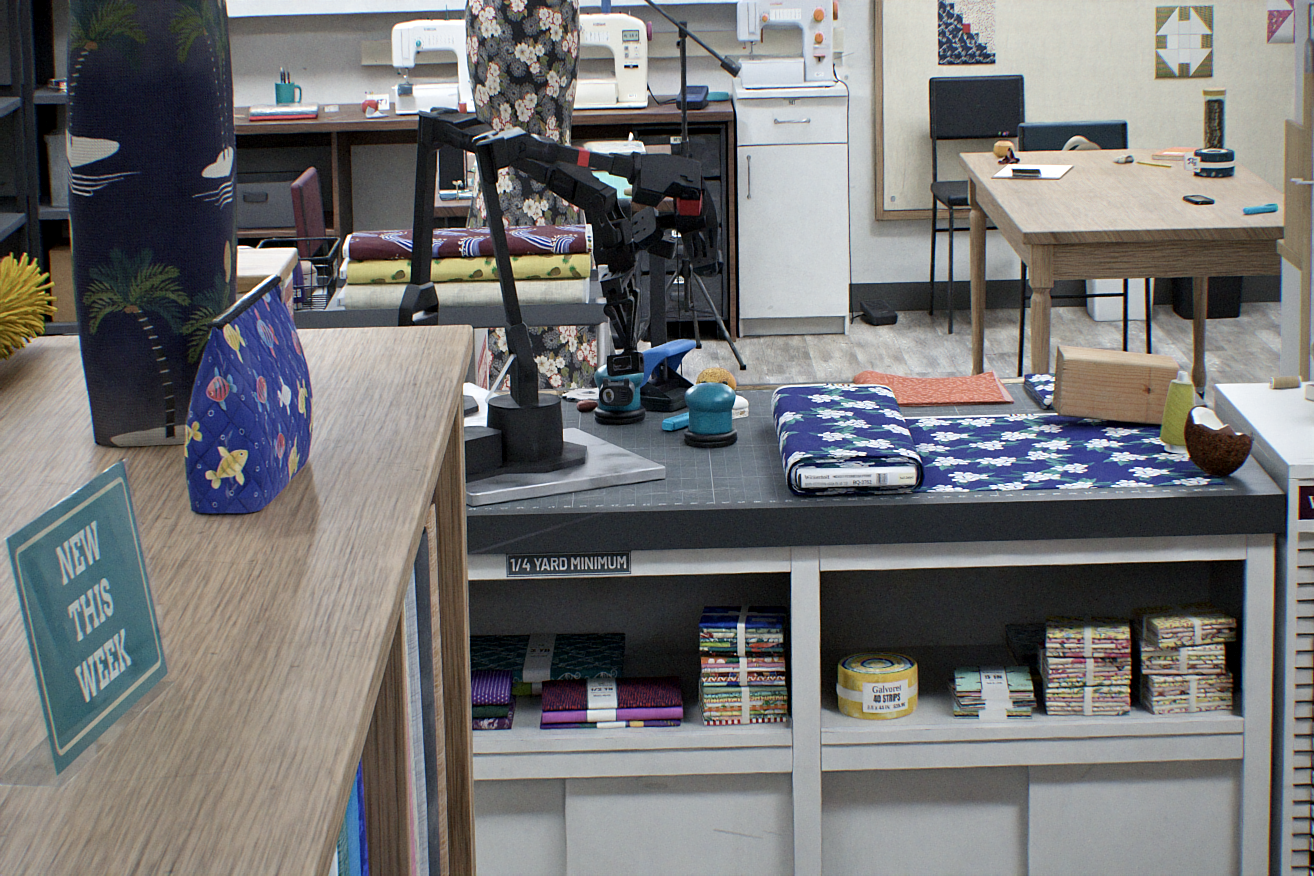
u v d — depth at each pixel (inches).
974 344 409.44
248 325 93.09
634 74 470.22
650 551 188.17
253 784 66.88
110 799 66.10
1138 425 206.68
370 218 491.66
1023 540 188.05
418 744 105.85
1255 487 188.79
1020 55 486.35
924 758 190.16
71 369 114.21
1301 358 282.85
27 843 63.47
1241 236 340.60
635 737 189.83
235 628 79.10
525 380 195.40
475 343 288.80
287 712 71.94
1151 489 188.96
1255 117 487.80
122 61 98.28
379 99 478.69
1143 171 386.43
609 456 198.17
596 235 357.29
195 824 64.41
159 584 83.58
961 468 195.67
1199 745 190.03
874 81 487.99
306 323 266.84
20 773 67.96
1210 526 187.22
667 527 187.26
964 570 206.59
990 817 192.50
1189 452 191.97
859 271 492.90
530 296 267.90
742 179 470.50
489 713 191.36
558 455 196.68
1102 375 205.36
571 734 190.61
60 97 469.90
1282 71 486.67
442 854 114.19
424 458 97.94
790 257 472.34
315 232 386.68
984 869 193.02
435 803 108.71
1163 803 191.50
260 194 472.18
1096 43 486.04
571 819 191.68
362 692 73.42
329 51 487.58
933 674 200.92
